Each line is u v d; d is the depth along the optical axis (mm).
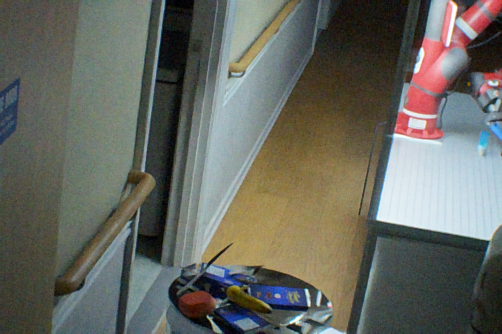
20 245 1738
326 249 4828
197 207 4331
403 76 3023
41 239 1885
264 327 2701
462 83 8275
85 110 2384
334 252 4807
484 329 1588
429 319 3789
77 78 2270
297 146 6200
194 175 4285
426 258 4318
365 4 11070
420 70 3965
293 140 6298
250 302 2780
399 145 3923
